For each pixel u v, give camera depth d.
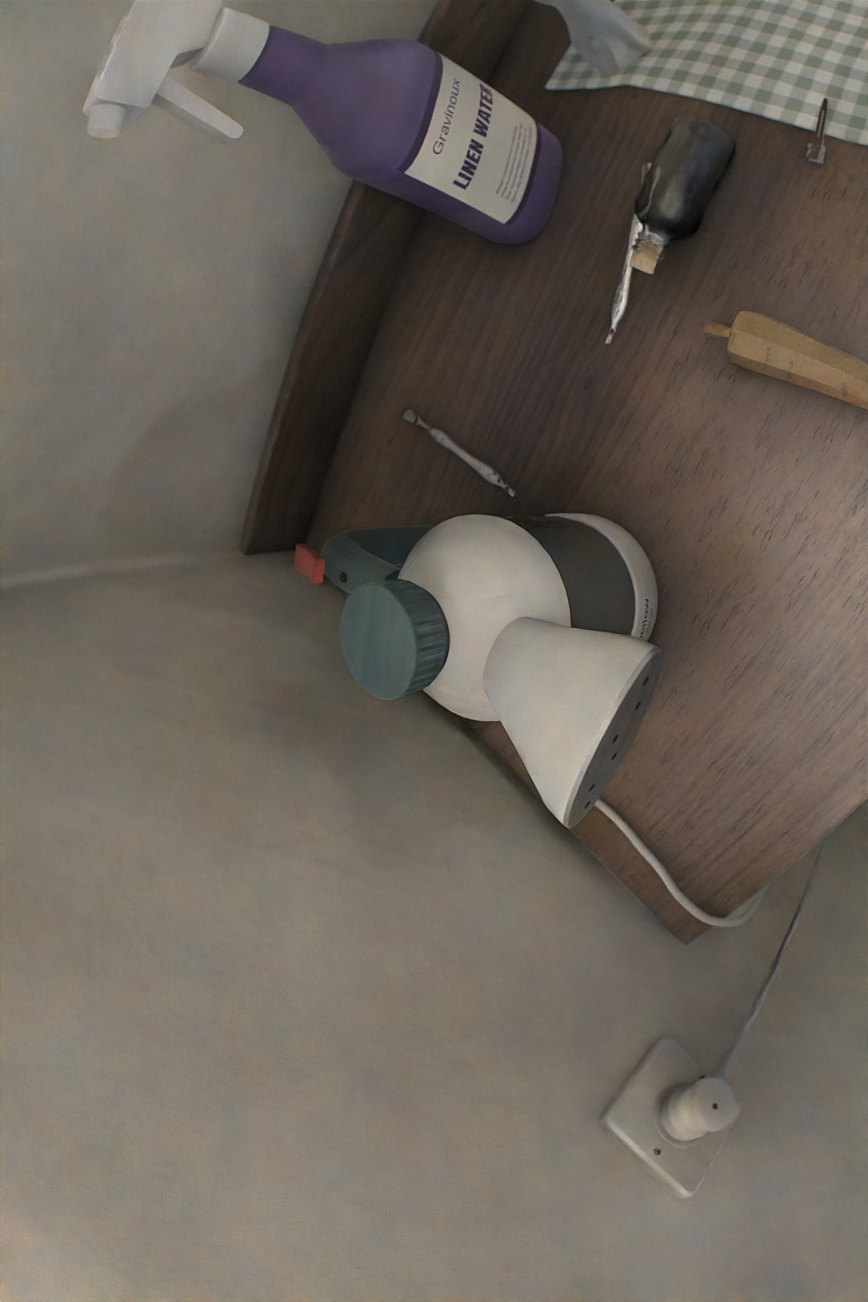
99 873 0.269
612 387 0.326
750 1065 0.308
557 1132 0.244
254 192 0.322
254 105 0.269
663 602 0.334
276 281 0.389
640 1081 0.274
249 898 0.299
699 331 0.281
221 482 0.491
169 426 0.417
